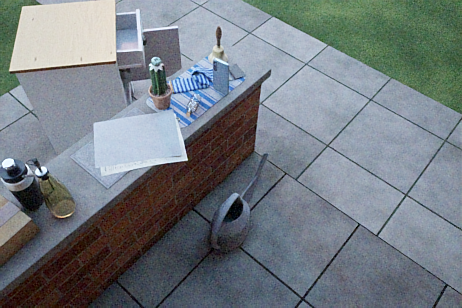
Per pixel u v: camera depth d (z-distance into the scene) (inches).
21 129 87.70
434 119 91.49
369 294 68.11
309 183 80.87
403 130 89.42
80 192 52.77
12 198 52.07
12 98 93.01
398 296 68.00
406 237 74.36
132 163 55.45
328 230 74.90
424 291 68.57
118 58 70.82
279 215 76.54
